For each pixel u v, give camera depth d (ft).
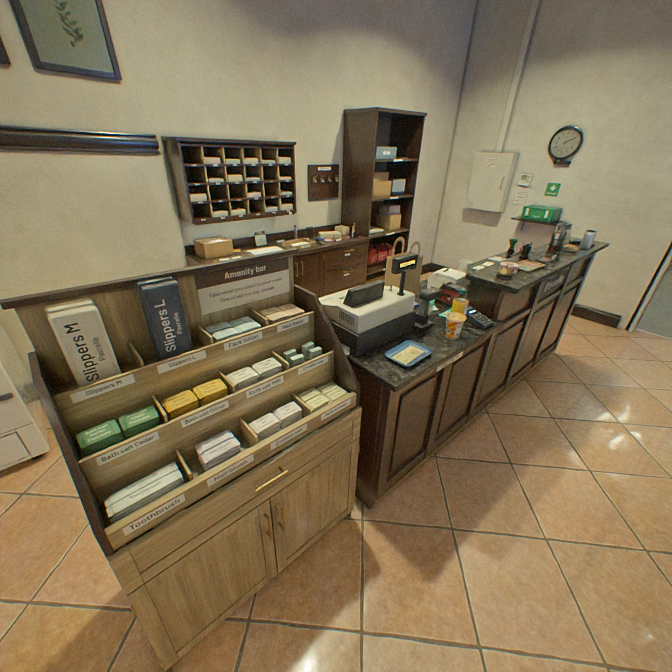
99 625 4.453
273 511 4.095
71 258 7.541
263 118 9.044
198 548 3.471
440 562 5.171
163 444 3.337
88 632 4.394
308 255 9.930
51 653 4.229
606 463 6.907
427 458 6.398
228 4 7.665
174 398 3.535
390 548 5.322
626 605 4.807
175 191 8.260
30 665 4.142
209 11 7.493
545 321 8.269
